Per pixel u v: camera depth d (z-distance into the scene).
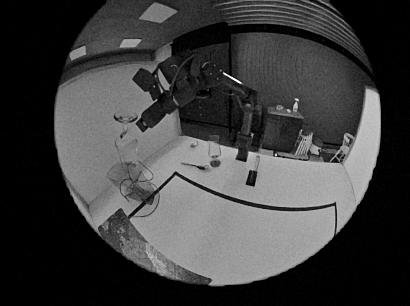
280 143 1.720
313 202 0.221
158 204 0.310
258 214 0.279
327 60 0.917
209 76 0.225
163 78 0.647
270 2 0.571
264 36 1.431
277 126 1.643
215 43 1.922
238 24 1.432
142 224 0.182
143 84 0.158
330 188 0.223
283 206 0.280
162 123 0.719
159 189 0.391
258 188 0.407
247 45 1.671
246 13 1.026
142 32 1.341
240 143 0.573
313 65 1.181
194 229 0.229
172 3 0.735
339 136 1.219
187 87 0.201
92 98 0.211
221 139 2.423
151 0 0.449
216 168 0.558
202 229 0.233
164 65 0.156
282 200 0.311
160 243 0.128
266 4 0.625
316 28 0.588
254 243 0.154
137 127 0.156
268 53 1.568
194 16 1.329
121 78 0.357
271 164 0.546
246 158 0.617
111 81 0.302
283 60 1.483
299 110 1.691
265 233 0.185
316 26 0.558
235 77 2.086
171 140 0.830
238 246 0.154
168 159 0.615
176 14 1.120
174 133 0.856
